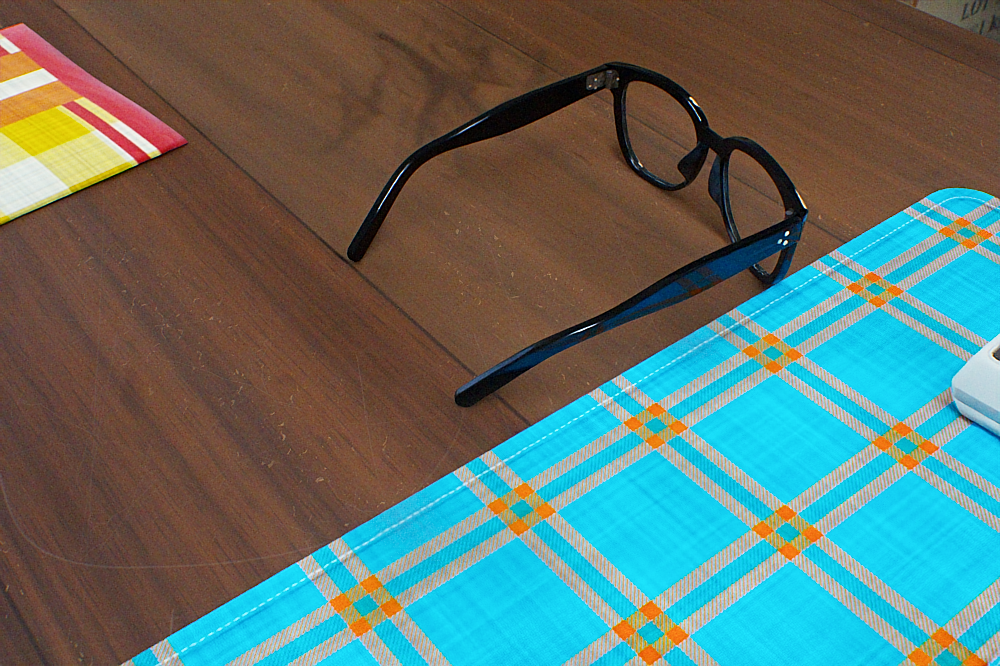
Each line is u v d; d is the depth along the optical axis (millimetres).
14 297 460
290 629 339
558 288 462
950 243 478
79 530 371
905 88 581
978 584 350
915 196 510
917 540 362
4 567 360
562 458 389
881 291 455
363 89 582
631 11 646
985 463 386
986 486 379
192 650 333
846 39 620
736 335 435
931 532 365
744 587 349
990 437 395
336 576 353
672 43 617
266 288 463
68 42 621
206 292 461
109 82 588
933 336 434
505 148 540
